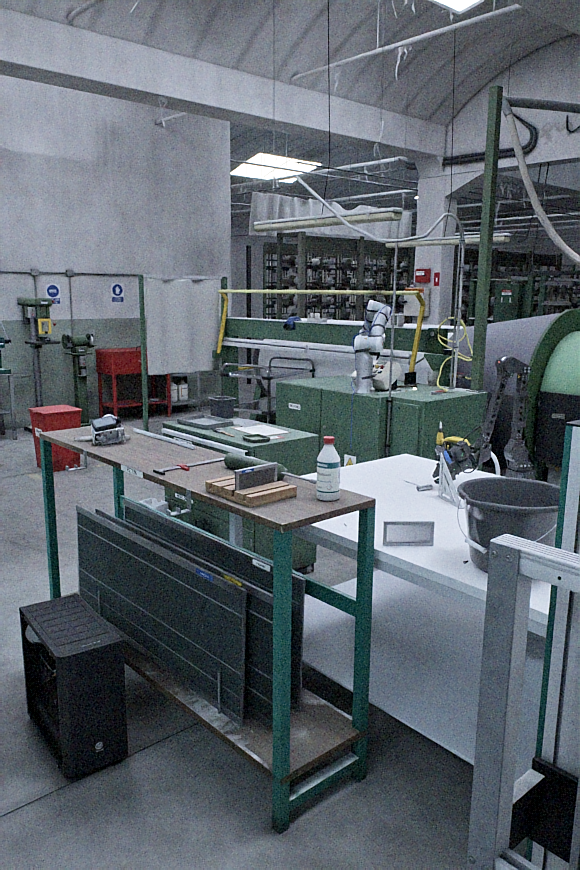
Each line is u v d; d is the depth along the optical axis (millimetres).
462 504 2832
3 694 2950
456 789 2411
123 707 2486
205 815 2281
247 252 12399
